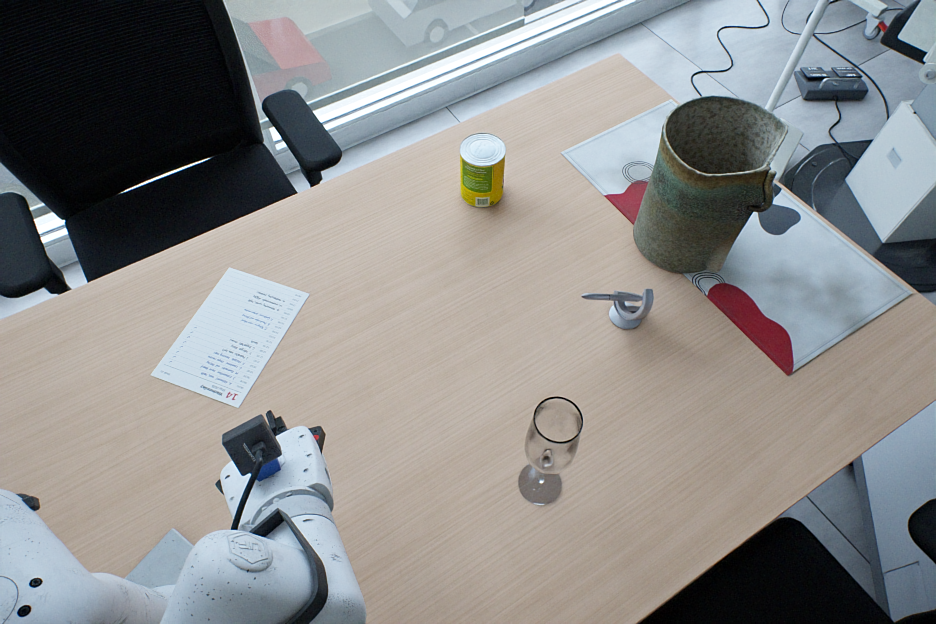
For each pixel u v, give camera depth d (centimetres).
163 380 93.4
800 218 108.6
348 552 80.2
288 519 55.0
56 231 192.3
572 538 80.9
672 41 255.3
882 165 195.0
